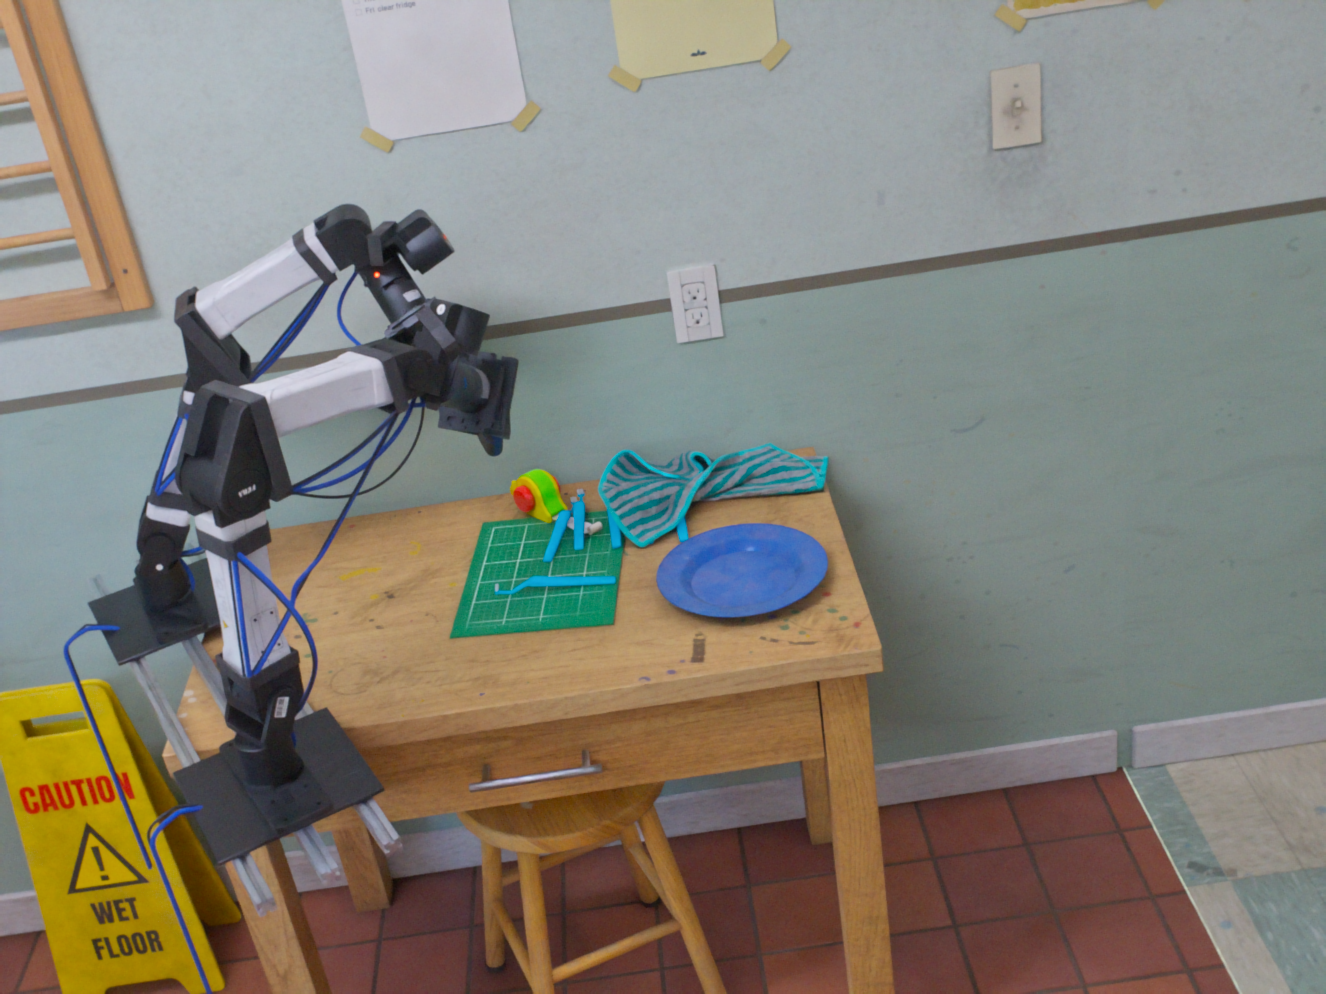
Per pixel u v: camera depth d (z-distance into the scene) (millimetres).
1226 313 2343
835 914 2543
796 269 2270
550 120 2144
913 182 2216
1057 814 2673
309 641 1684
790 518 2208
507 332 2292
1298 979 2298
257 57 2081
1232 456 2463
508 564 2201
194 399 1650
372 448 2371
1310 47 2155
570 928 2601
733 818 2744
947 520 2490
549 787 2009
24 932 2779
